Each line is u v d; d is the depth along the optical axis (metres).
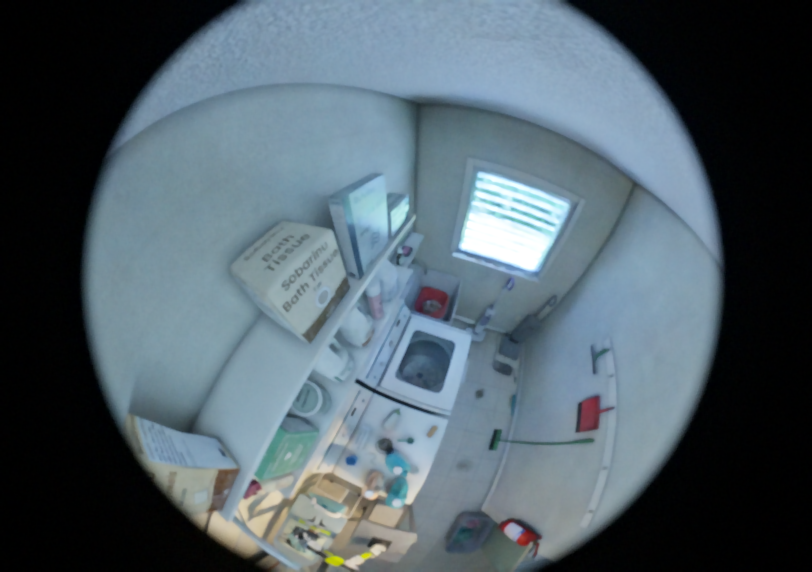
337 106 0.411
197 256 0.219
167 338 0.145
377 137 0.698
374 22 0.066
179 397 0.139
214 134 0.148
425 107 0.908
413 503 0.889
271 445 0.262
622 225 0.669
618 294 0.688
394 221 0.637
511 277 1.493
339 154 0.540
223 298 0.306
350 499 0.886
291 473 0.327
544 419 0.999
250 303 0.394
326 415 0.535
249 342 0.370
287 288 0.281
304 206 0.496
